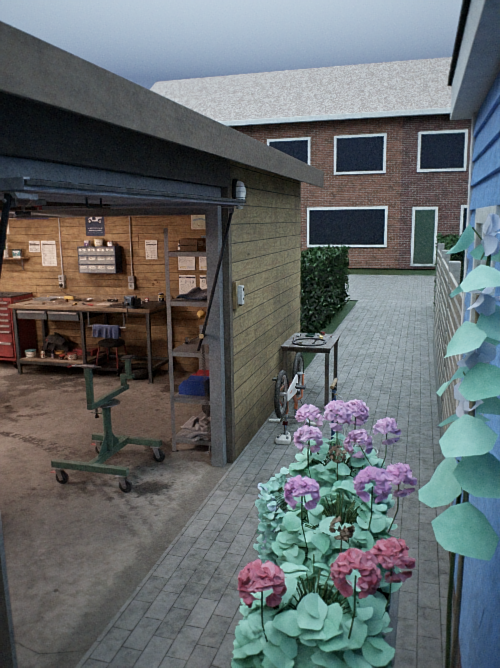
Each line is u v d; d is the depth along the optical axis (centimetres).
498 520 149.7
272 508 161.6
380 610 101.8
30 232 759.0
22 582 304.7
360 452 156.5
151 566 318.3
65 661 248.8
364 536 128.3
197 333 718.7
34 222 754.5
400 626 267.9
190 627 269.5
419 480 418.5
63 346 765.1
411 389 642.0
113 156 259.4
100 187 219.4
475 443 105.5
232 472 436.8
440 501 116.7
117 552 332.2
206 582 303.5
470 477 109.9
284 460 457.3
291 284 633.2
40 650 255.4
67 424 545.3
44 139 211.6
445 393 444.6
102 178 260.8
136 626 270.6
